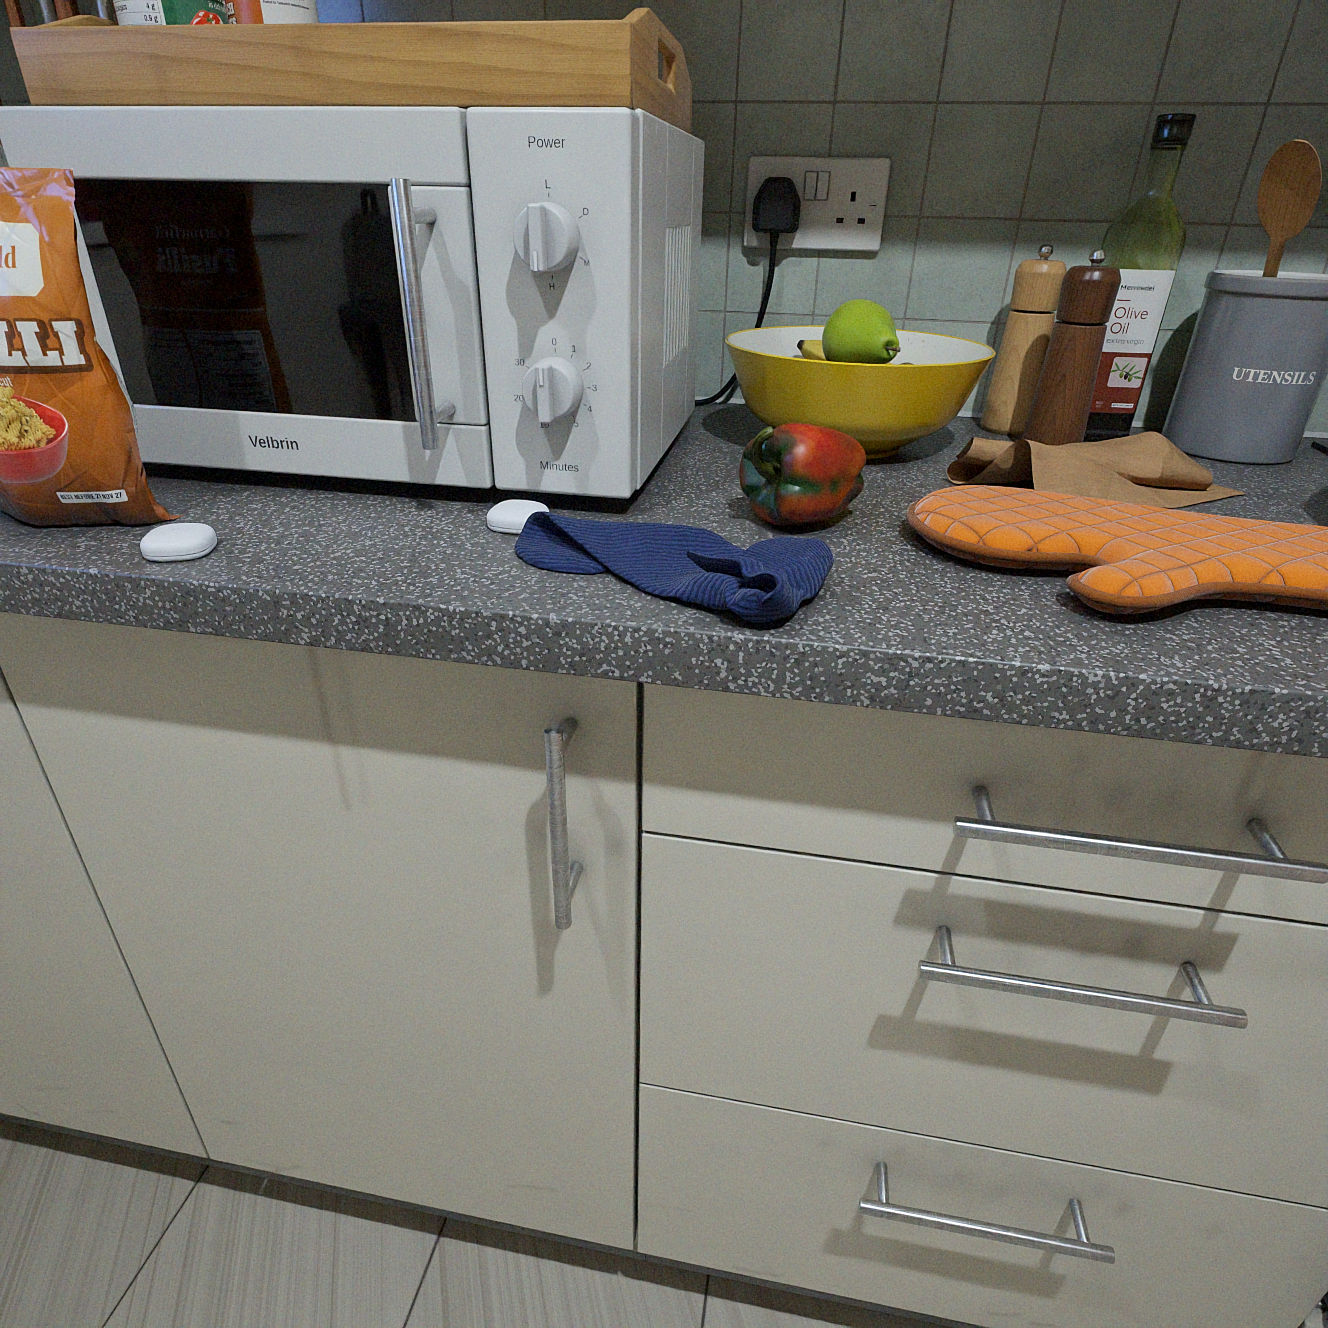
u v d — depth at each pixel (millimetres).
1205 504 678
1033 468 656
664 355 688
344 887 677
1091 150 812
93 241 602
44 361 520
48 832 713
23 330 510
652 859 600
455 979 707
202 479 687
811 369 692
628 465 602
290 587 500
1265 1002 561
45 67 564
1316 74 755
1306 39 745
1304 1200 647
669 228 653
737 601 453
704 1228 824
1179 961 557
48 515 573
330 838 652
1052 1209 709
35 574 527
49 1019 862
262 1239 1011
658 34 582
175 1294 958
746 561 460
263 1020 790
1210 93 775
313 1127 869
